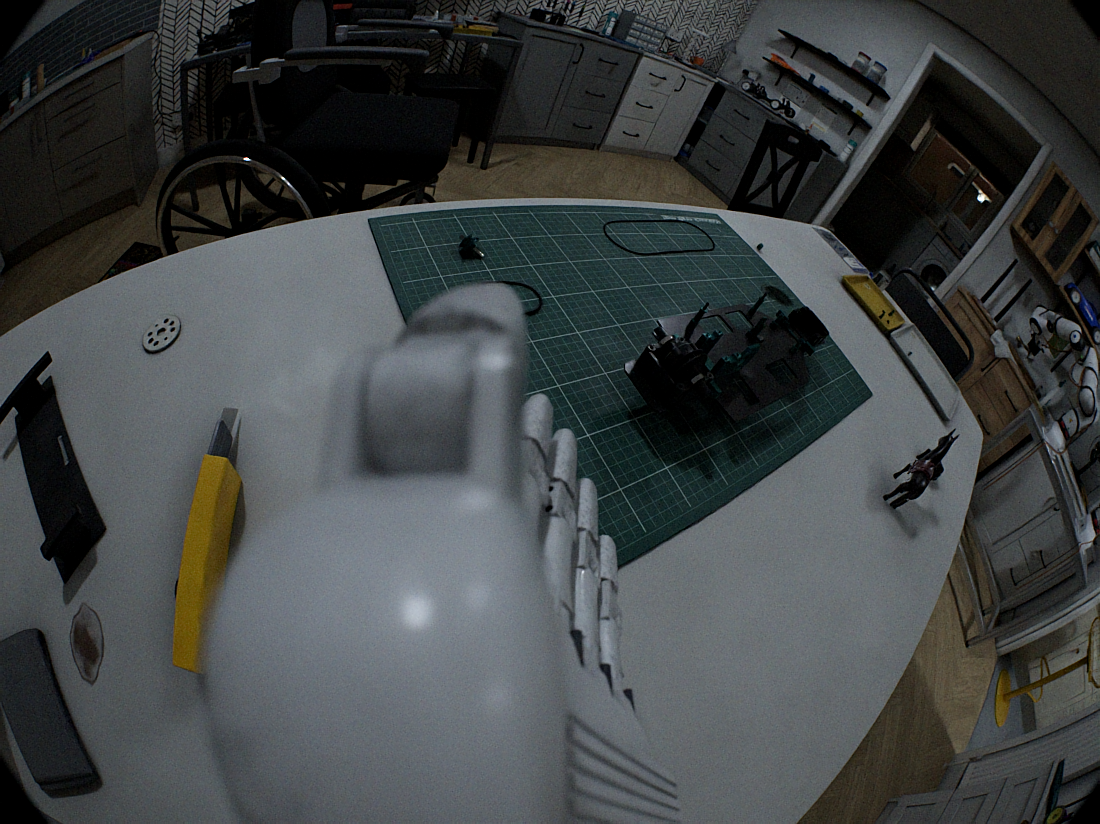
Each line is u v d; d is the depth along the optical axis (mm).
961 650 1231
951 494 511
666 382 332
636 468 343
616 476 333
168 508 207
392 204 1652
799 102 2331
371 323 347
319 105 929
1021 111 888
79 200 894
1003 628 1055
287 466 258
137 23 580
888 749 887
